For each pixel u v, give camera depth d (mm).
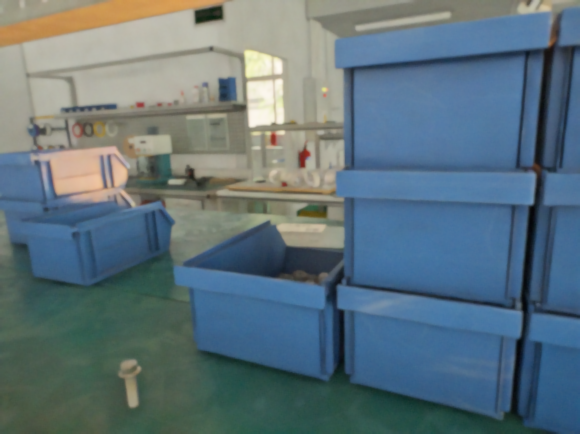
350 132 198
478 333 190
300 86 5187
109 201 504
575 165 159
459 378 199
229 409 212
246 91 3647
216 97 3861
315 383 230
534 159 205
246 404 215
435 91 175
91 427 203
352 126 195
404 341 207
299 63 5118
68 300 358
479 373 194
